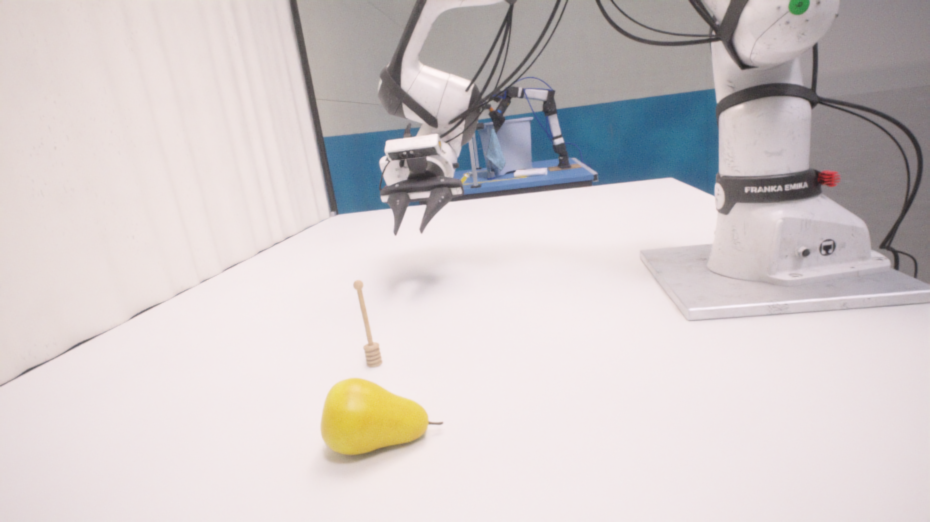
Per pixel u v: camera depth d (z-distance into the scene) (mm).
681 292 671
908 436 373
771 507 329
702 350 545
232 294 1019
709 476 364
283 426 507
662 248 879
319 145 1847
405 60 828
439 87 844
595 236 1089
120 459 485
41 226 801
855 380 452
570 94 4296
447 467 413
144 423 549
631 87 4228
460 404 504
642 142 4341
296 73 1740
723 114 677
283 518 379
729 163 678
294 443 475
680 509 338
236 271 1218
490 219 1435
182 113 1149
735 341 554
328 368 625
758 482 351
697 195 1381
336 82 2313
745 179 659
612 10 4082
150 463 472
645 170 4403
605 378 516
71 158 852
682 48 4104
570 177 2699
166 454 484
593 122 4339
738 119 652
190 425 532
